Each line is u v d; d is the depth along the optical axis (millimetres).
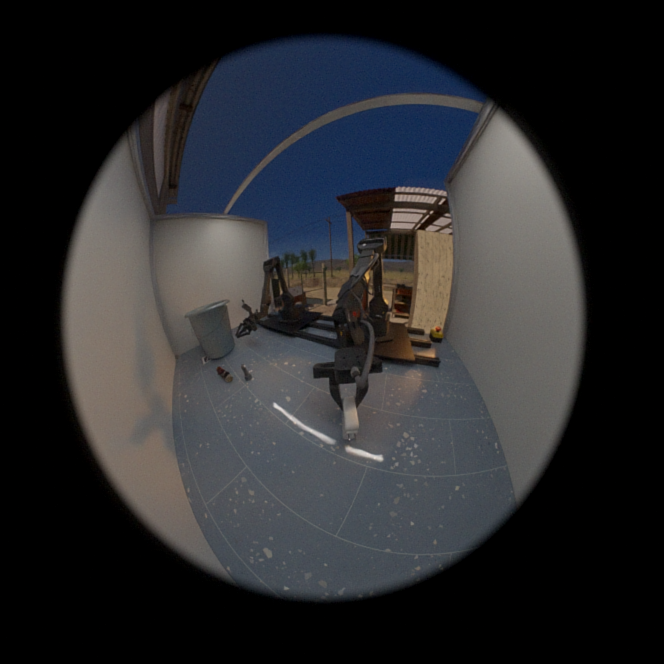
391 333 552
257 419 235
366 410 262
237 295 859
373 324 535
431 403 213
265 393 325
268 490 78
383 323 515
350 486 95
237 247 764
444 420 149
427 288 1379
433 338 478
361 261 313
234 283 815
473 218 143
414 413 210
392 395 287
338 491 88
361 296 265
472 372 208
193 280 497
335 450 174
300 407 288
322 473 126
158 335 229
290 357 512
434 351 418
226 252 688
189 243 398
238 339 671
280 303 5472
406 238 2781
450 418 143
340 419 249
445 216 1090
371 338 134
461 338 331
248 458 131
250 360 482
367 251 328
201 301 579
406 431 175
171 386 203
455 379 241
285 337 688
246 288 930
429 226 1921
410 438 155
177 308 411
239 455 130
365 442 181
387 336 530
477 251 184
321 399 313
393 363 416
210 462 80
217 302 565
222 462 96
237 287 847
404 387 301
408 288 2694
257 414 250
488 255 128
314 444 189
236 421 212
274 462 139
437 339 465
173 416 117
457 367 281
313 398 317
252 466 117
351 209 1531
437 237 1031
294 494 81
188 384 265
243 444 159
